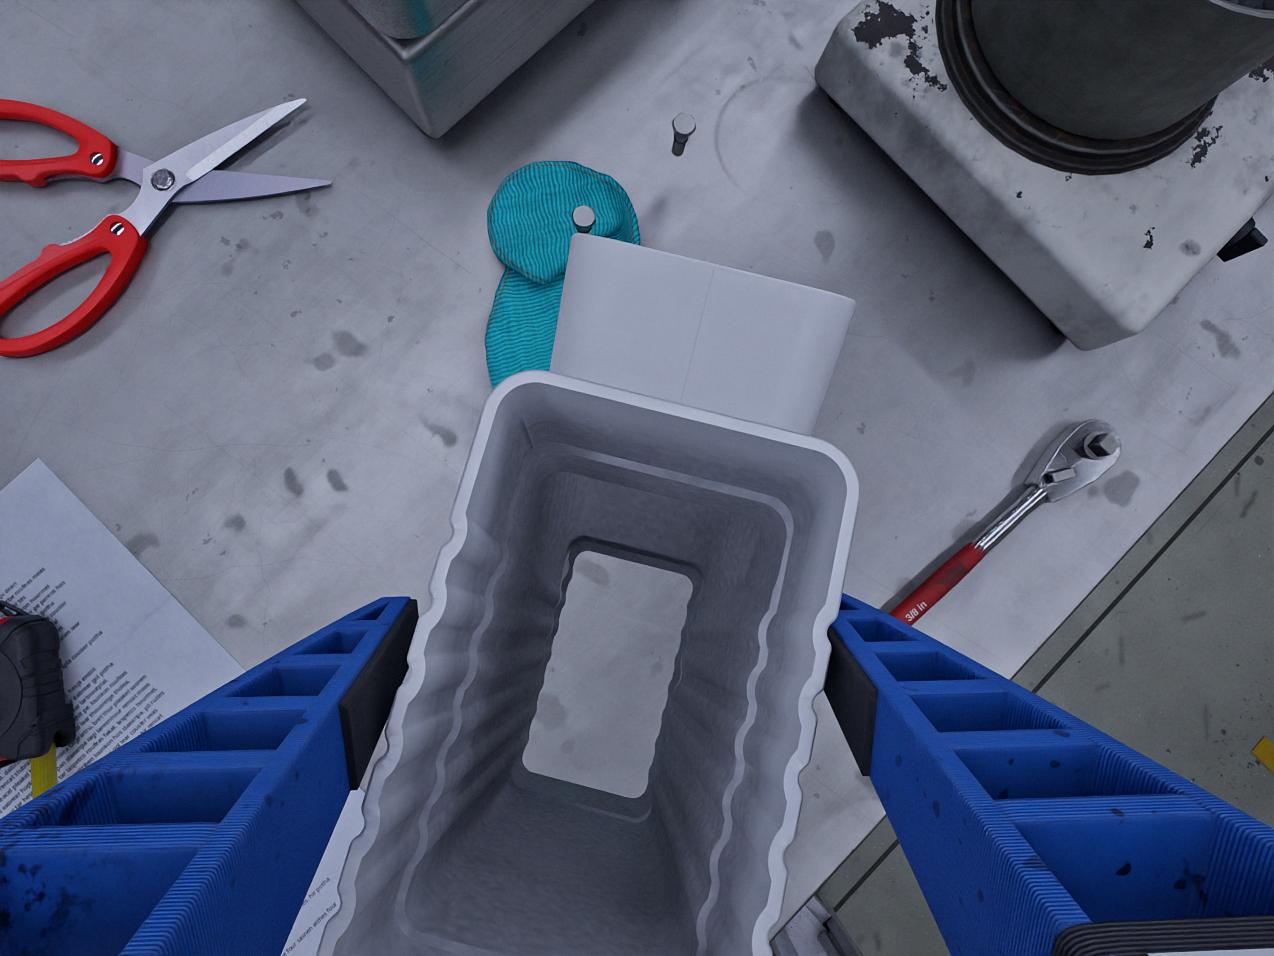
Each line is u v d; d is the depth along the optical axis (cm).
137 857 6.1
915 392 44.2
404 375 42.3
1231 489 140.7
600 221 42.0
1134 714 136.4
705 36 44.9
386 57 36.3
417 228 42.9
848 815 42.2
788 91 45.0
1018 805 6.5
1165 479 44.9
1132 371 45.3
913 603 42.2
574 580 42.1
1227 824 6.3
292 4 43.4
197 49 42.8
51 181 41.5
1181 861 6.5
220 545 41.0
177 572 40.7
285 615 40.9
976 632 43.5
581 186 42.5
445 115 40.6
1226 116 40.1
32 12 42.3
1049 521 44.2
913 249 44.9
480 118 43.6
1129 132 37.3
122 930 6.3
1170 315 45.7
